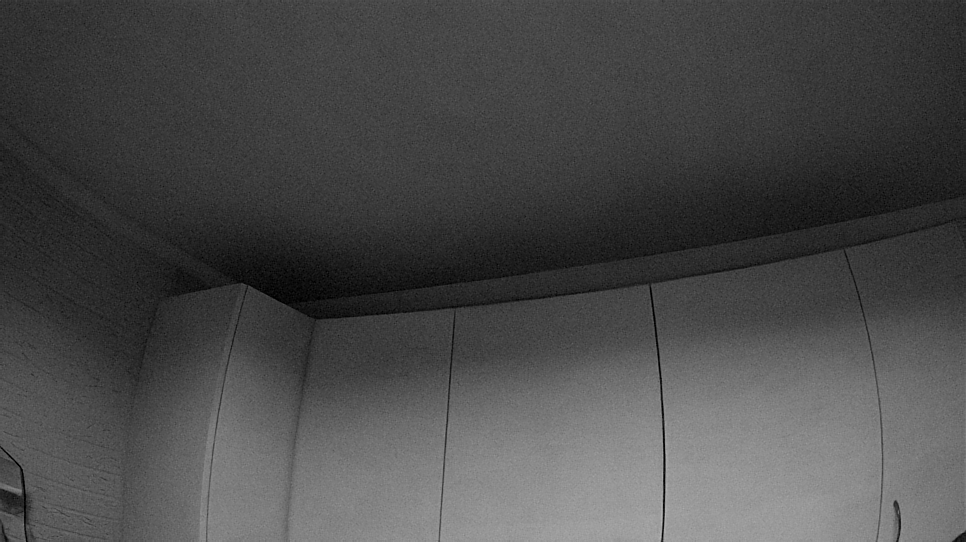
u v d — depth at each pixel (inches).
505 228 35.20
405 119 23.98
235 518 23.75
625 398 23.64
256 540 24.65
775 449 17.12
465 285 46.39
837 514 12.17
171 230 38.81
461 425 27.57
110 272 34.11
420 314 34.09
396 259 42.01
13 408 16.55
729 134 22.11
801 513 13.84
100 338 31.18
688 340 23.52
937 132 14.01
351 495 27.91
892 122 15.99
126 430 31.26
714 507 17.26
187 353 31.01
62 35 12.93
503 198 31.17
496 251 39.15
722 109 20.36
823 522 12.51
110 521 23.35
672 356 23.54
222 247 42.08
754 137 21.83
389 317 35.39
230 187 30.93
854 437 14.16
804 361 18.68
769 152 22.76
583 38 17.79
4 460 12.22
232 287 31.91
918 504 7.68
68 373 25.62
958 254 12.61
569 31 17.52
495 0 16.29
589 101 21.65
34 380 20.67
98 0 12.06
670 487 19.33
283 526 28.03
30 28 10.69
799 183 25.01
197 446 24.46
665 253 37.44
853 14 10.94
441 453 27.02
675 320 24.59
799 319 20.08
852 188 23.86
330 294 53.28
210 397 26.36
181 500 22.43
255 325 32.06
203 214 35.25
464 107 22.91
